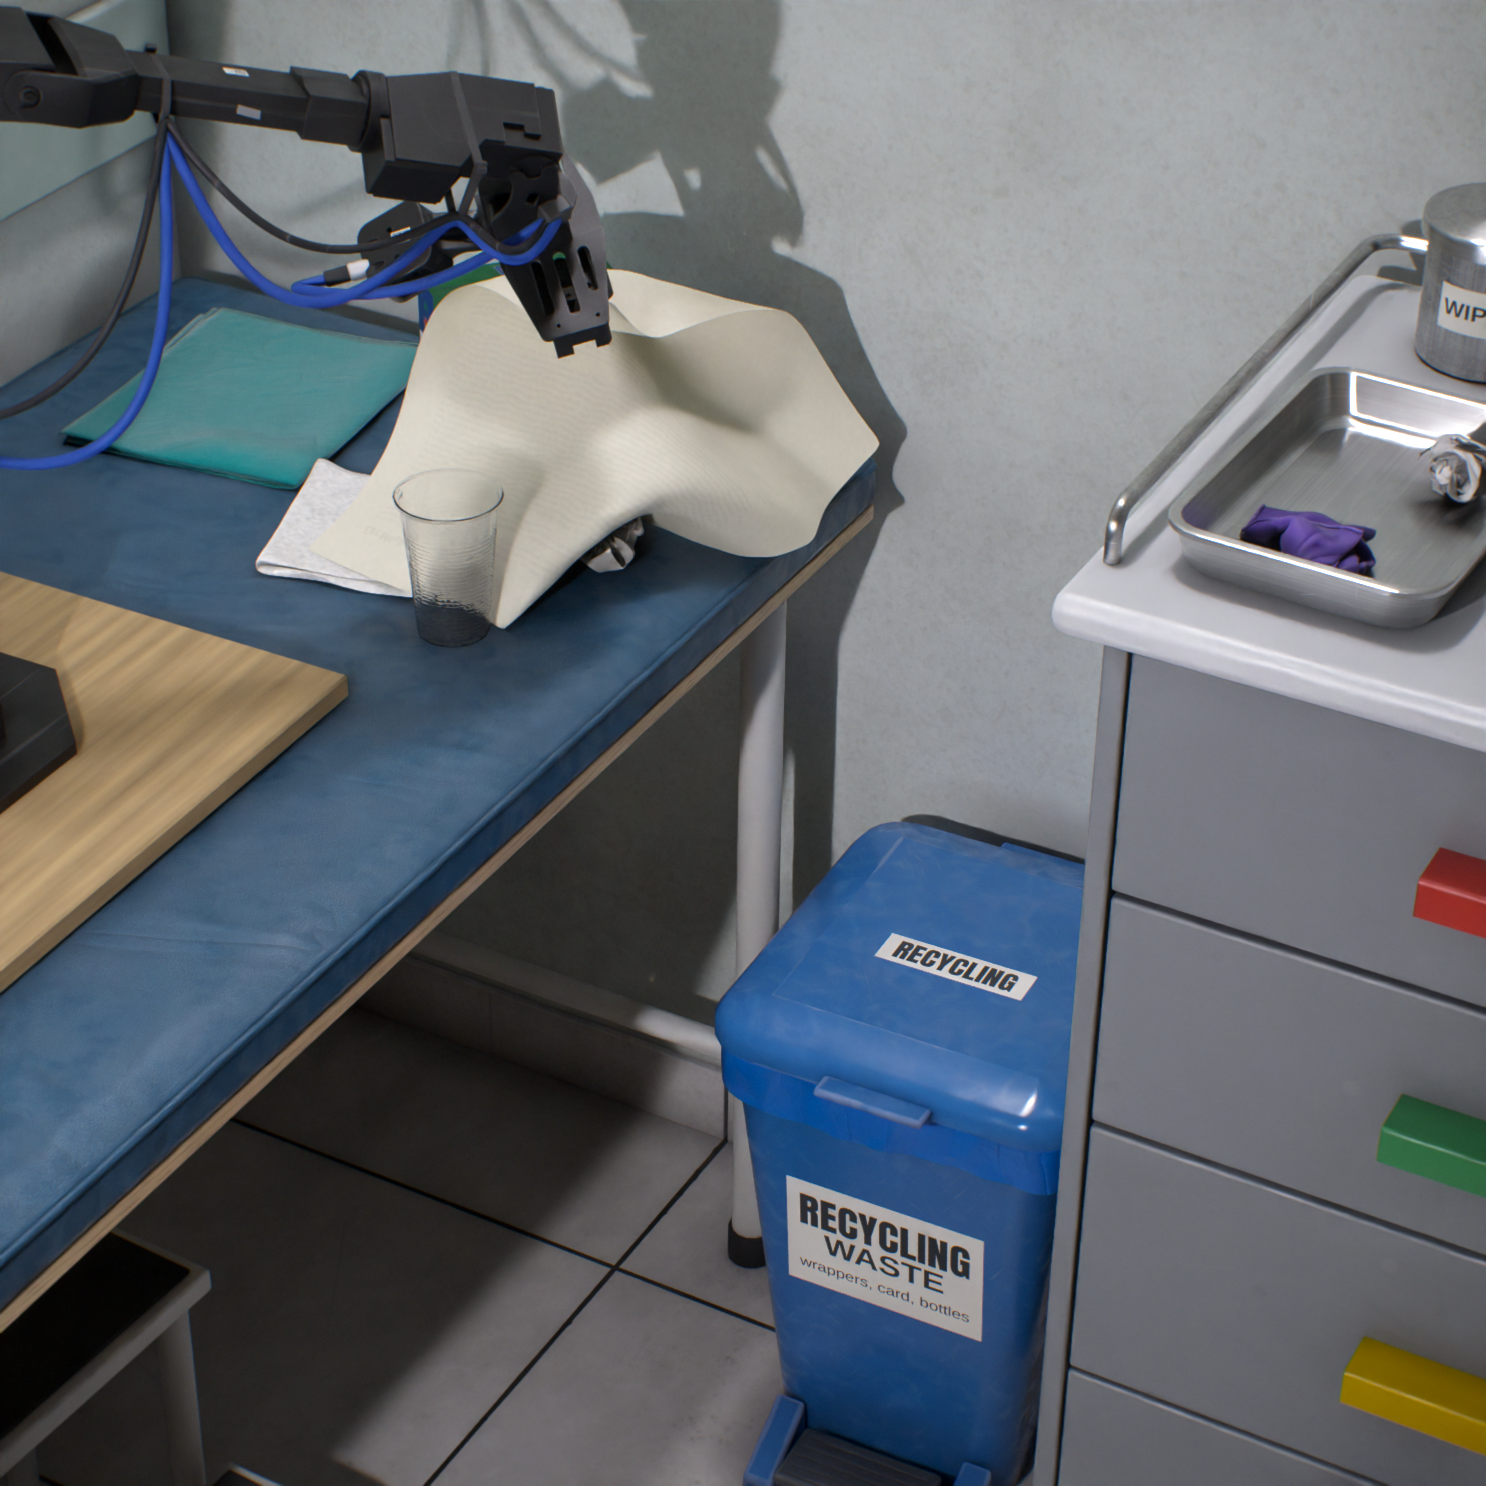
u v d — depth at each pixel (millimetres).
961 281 2294
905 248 2304
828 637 2502
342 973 1880
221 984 1827
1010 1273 2297
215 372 2432
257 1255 2681
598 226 2026
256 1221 2715
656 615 2163
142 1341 2127
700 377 2249
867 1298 2379
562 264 2034
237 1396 2548
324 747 2028
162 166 1821
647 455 2153
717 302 2204
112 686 2049
